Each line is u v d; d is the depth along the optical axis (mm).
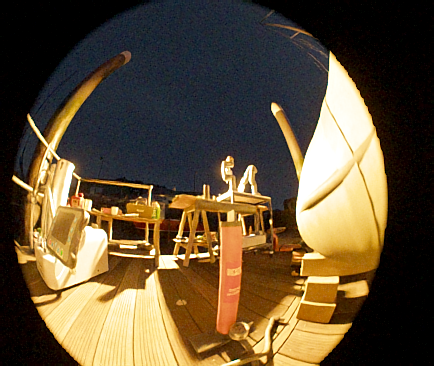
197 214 1409
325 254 133
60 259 114
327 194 101
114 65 791
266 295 491
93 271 473
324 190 106
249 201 1611
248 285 686
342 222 65
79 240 194
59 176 259
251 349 135
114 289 471
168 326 310
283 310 296
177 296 588
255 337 207
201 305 502
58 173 250
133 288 572
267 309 358
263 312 347
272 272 817
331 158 77
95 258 532
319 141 105
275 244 1713
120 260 1069
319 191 121
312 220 164
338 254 77
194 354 169
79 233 200
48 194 147
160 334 250
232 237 317
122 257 1195
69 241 160
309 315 145
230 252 309
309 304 175
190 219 1928
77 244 182
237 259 304
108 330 154
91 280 427
